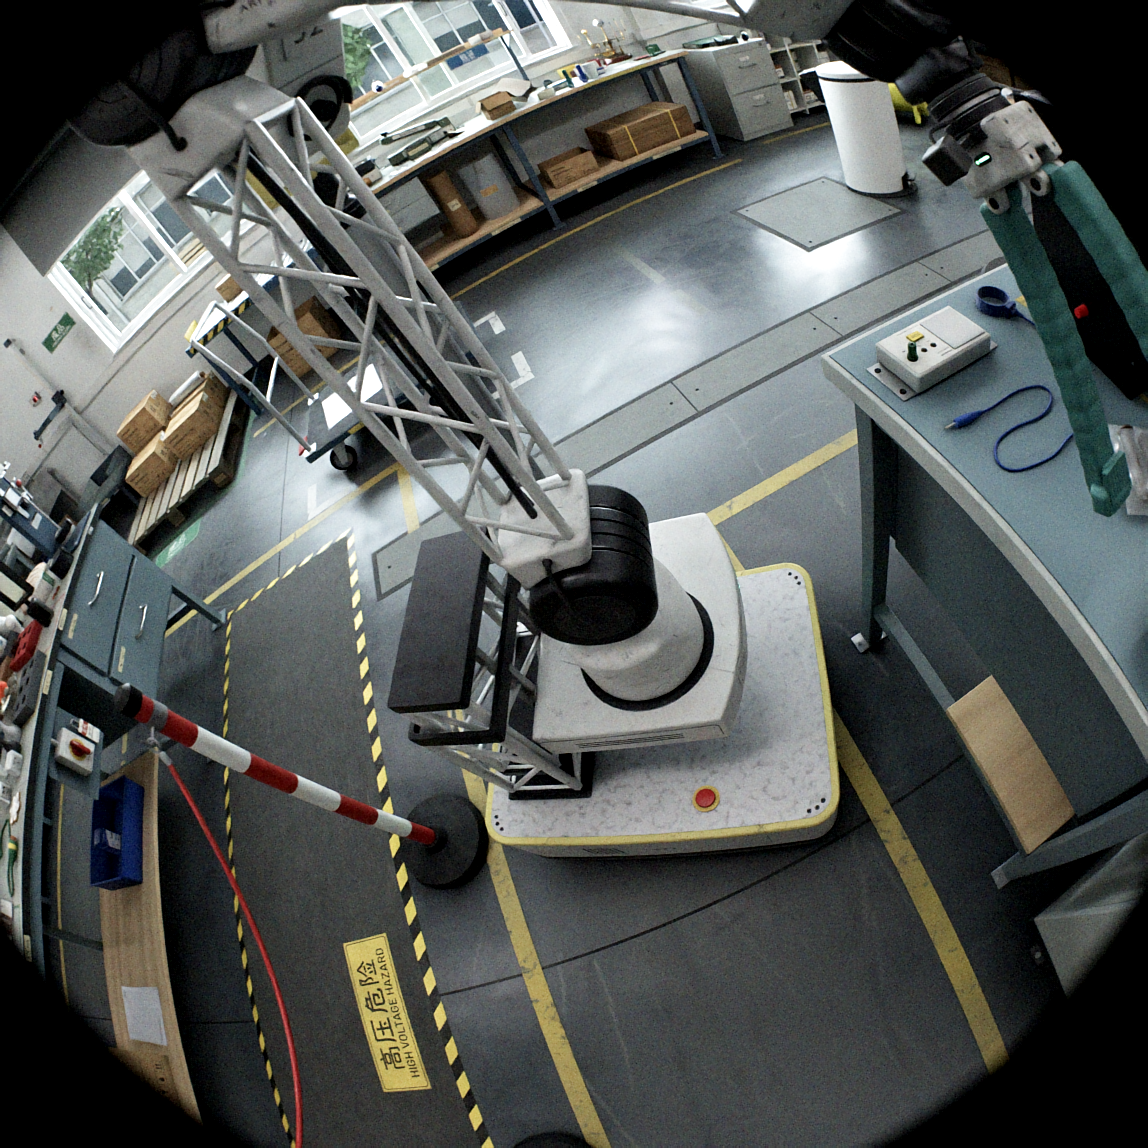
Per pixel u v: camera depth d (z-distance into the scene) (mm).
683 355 2058
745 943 1000
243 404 3732
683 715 811
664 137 2974
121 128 226
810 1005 863
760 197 2574
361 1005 1187
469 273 3293
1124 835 391
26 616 1685
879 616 1096
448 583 873
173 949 1486
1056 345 315
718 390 1886
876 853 992
